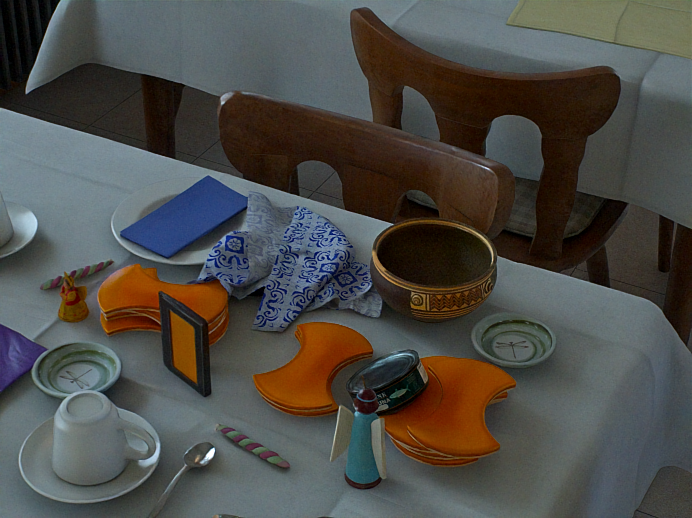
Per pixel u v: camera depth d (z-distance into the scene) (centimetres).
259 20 237.4
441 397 142.2
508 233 227.4
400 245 162.9
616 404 147.2
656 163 215.9
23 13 326.8
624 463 153.6
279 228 170.4
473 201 177.1
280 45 238.3
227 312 157.0
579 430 142.9
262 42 239.6
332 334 152.2
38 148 188.5
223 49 243.8
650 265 300.4
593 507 144.4
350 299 160.3
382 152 186.0
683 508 238.5
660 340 158.3
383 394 138.8
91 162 185.8
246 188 177.3
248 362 150.9
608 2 234.2
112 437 131.9
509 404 146.1
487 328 154.8
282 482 135.5
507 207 173.8
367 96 233.8
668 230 294.6
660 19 228.9
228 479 135.6
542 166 225.4
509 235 226.9
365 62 216.1
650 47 219.7
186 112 353.2
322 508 132.7
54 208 175.9
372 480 134.7
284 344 153.7
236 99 187.2
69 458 131.5
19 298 159.7
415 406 141.0
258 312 157.4
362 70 218.2
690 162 212.4
